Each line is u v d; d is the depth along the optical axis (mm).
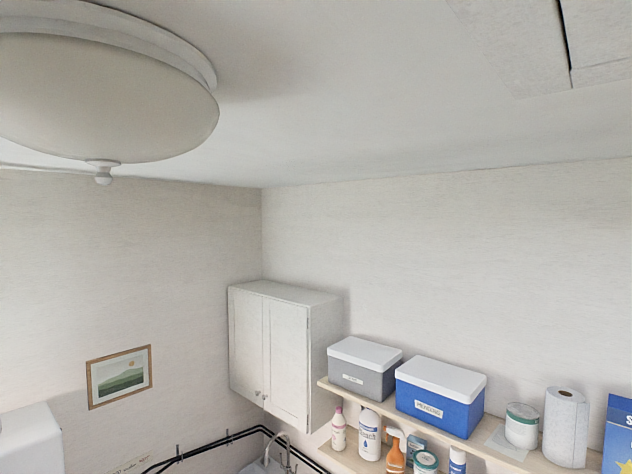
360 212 1729
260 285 2090
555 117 637
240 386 2010
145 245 1698
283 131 760
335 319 1773
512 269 1266
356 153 1024
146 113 342
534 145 891
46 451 1147
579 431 1014
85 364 1507
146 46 330
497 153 1010
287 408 1738
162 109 349
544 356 1203
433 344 1490
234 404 2156
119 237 1602
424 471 1351
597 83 425
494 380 1322
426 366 1395
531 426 1109
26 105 299
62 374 1439
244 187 2159
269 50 387
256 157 1094
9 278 1295
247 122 686
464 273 1388
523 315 1246
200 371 1961
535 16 284
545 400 1096
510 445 1141
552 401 1055
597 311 1095
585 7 272
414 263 1538
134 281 1662
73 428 1475
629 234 1034
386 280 1641
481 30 309
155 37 333
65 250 1436
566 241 1147
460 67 428
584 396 1125
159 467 1784
